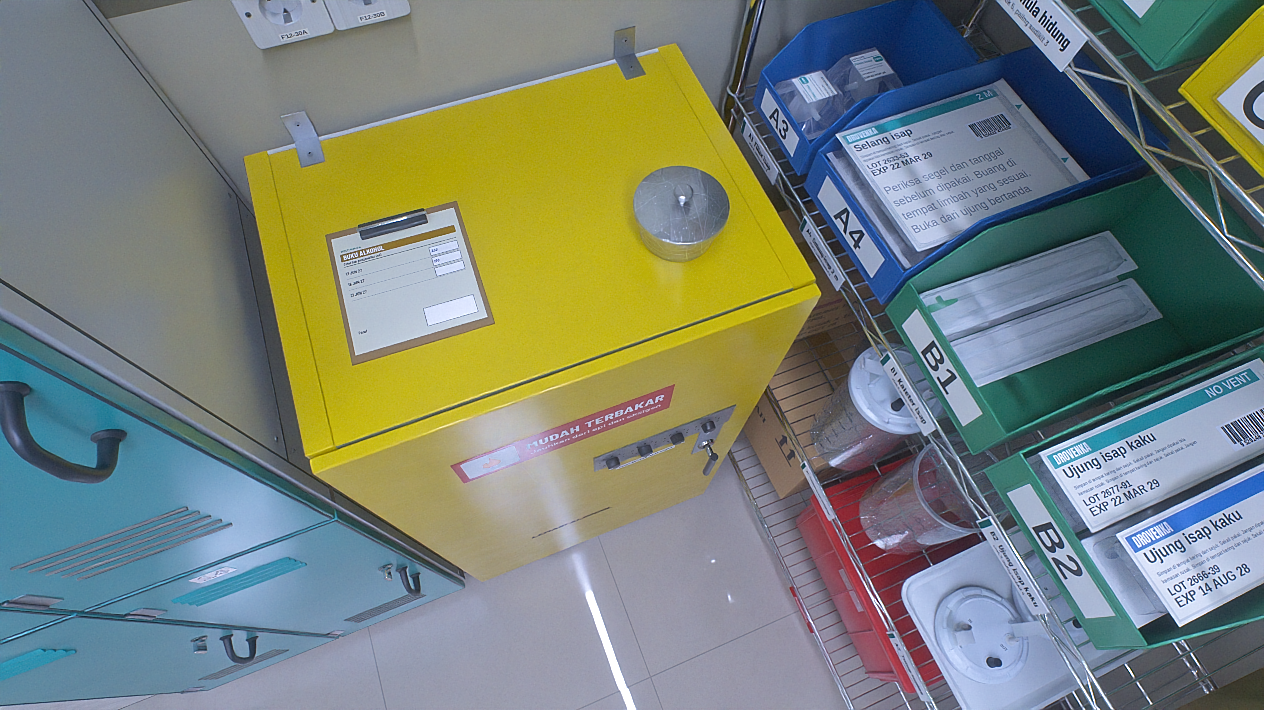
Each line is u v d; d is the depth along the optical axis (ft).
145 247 1.849
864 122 2.847
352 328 2.430
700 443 3.932
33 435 1.470
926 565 4.469
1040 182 2.731
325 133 2.853
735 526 5.751
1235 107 1.387
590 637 5.347
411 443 2.315
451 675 5.202
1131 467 2.296
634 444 3.400
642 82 3.001
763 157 3.253
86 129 1.751
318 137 2.805
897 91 2.744
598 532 5.338
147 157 2.070
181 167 2.323
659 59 3.064
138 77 2.221
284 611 3.692
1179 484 2.277
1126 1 1.515
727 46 3.305
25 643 2.583
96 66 1.938
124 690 3.878
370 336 2.419
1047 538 2.354
